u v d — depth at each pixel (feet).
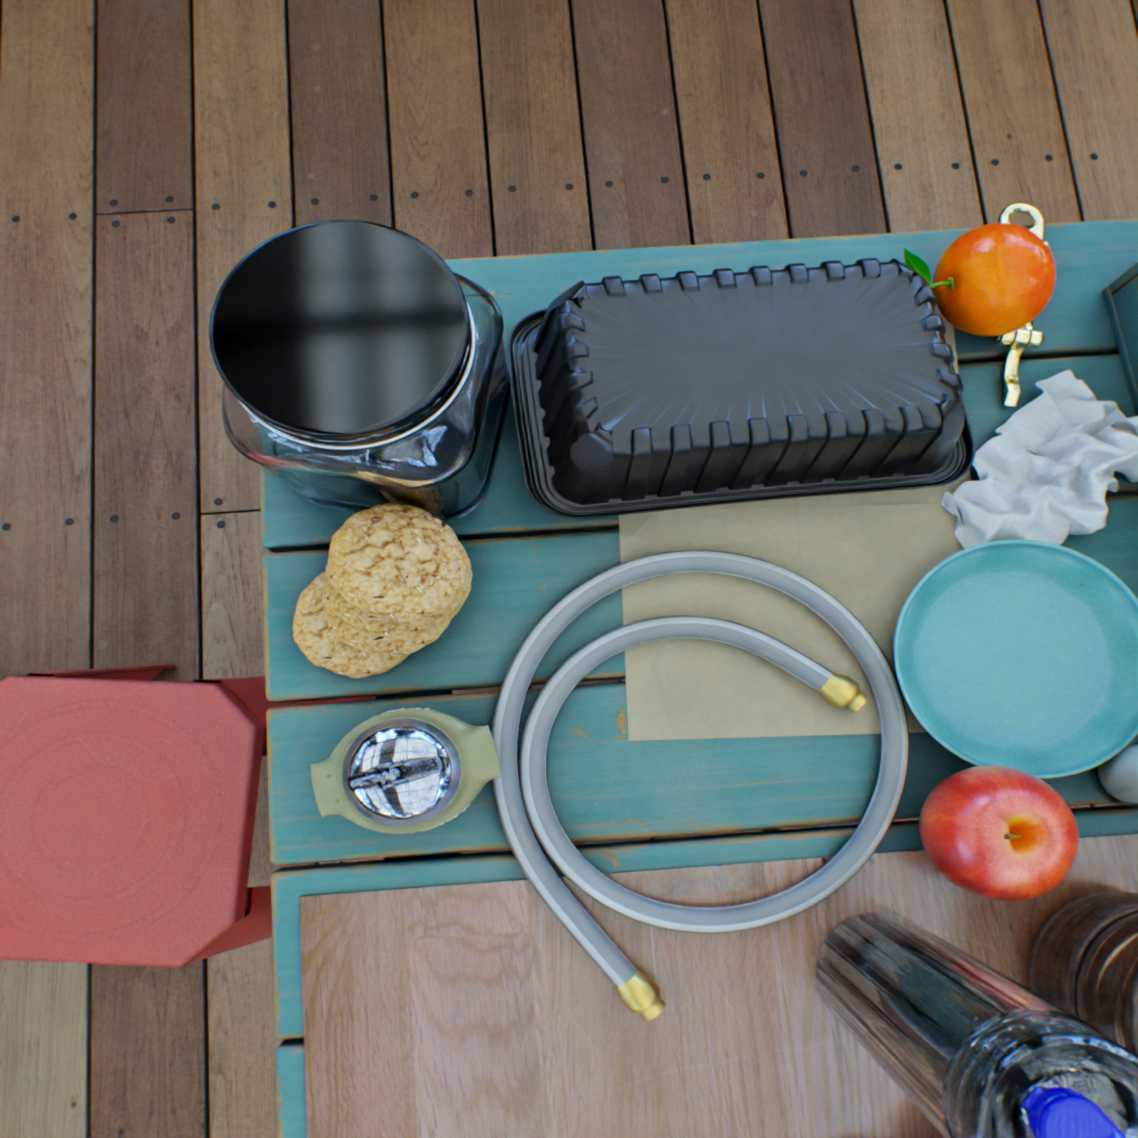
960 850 1.626
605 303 1.773
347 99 4.838
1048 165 4.809
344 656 1.825
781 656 1.852
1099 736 1.840
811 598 1.880
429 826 1.687
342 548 1.661
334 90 4.847
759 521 1.956
